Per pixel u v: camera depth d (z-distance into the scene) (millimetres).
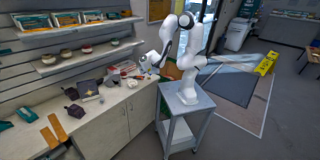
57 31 795
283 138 1926
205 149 1727
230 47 4534
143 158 1594
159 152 1663
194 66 1039
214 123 2072
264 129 2034
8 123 917
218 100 2505
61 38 1012
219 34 4165
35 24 749
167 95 1237
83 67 1238
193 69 1085
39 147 803
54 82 1113
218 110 2297
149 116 1779
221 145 1785
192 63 1020
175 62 2270
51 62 887
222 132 1949
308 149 1810
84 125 961
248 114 2261
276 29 5334
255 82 3072
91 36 1187
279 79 3257
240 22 4056
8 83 890
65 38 1032
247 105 2435
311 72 3656
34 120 945
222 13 3570
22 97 980
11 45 827
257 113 2292
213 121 2102
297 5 5075
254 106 2429
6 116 955
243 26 4054
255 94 2717
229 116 2201
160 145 1736
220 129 1989
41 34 746
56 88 1134
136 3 1407
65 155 1164
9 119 948
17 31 735
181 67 1023
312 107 2501
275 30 5365
